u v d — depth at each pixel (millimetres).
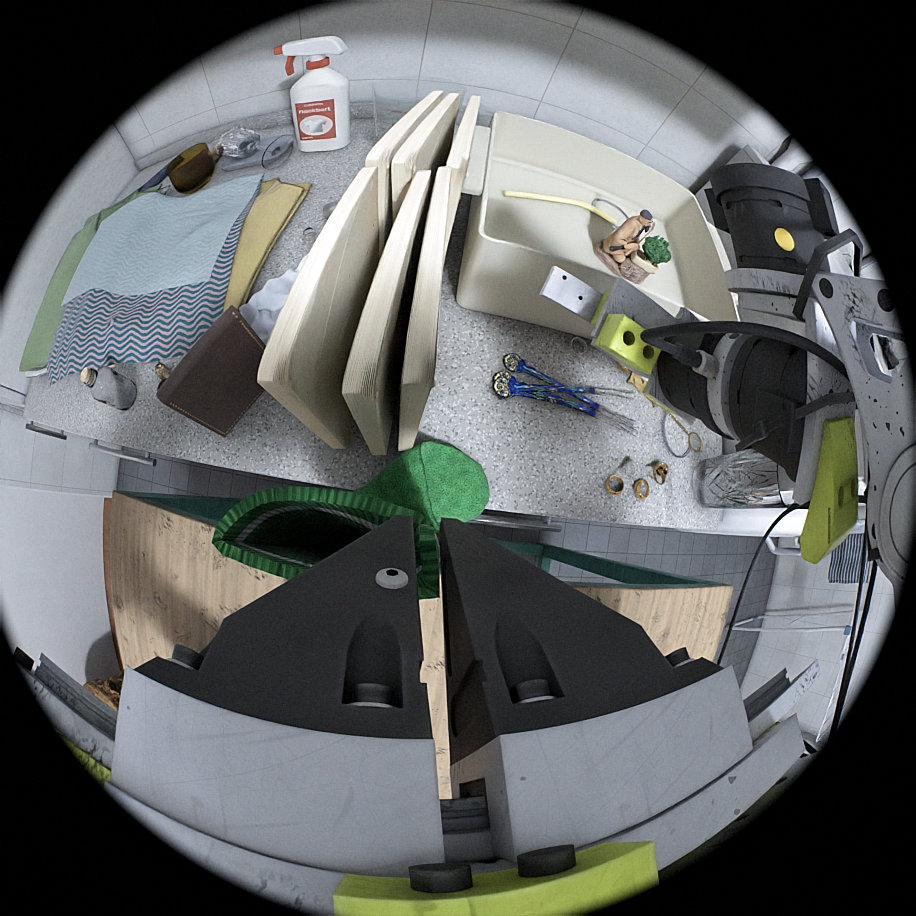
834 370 64
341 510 106
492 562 76
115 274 272
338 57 235
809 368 69
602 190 395
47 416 280
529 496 364
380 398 182
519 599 64
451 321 373
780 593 1338
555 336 388
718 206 96
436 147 200
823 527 73
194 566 323
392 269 149
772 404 89
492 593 65
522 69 266
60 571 662
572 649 50
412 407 188
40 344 226
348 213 150
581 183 393
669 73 158
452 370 367
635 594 383
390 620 55
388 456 350
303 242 362
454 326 373
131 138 223
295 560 111
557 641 52
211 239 322
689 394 162
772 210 58
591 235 382
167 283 312
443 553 88
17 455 403
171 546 321
